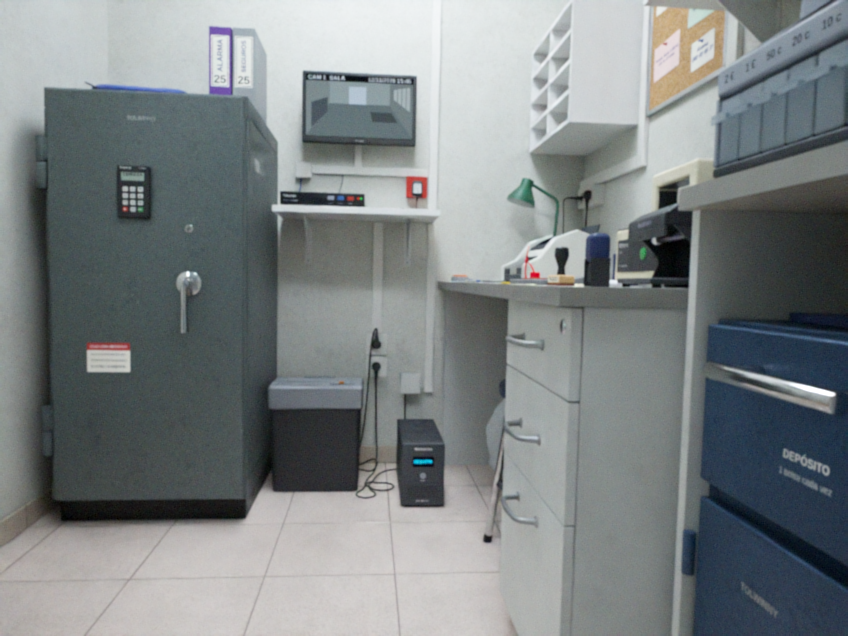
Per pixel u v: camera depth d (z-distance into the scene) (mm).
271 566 1594
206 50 2348
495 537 1802
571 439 923
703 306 839
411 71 2417
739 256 838
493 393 2494
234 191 1759
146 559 1619
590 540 935
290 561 1624
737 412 751
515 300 1260
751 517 754
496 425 2333
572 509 931
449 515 1963
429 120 2436
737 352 753
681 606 867
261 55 2197
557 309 977
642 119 1930
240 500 1896
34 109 1821
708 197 772
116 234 1740
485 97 2448
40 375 1876
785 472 663
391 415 2507
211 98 1735
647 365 923
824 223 845
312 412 2119
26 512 1791
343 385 2137
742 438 740
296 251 2429
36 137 1708
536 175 2486
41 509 1873
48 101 1700
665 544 945
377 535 1799
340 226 2436
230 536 1772
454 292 2452
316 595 1453
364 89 2319
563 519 932
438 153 2448
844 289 854
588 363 915
